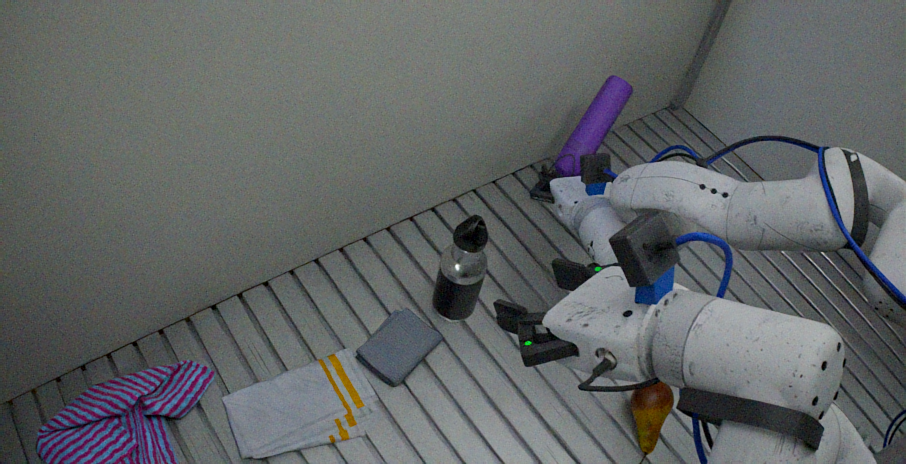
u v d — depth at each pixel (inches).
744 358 16.73
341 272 44.43
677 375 18.69
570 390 41.15
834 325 47.12
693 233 17.99
